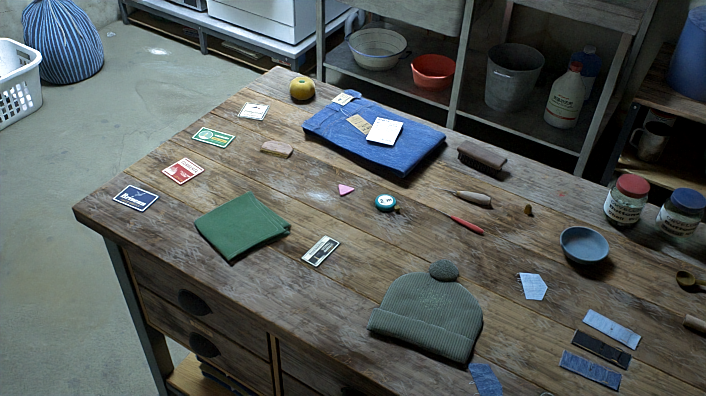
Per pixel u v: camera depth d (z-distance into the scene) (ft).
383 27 11.361
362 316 3.806
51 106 10.295
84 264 7.746
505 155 5.042
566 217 4.512
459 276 4.073
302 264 4.120
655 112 9.028
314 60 11.330
